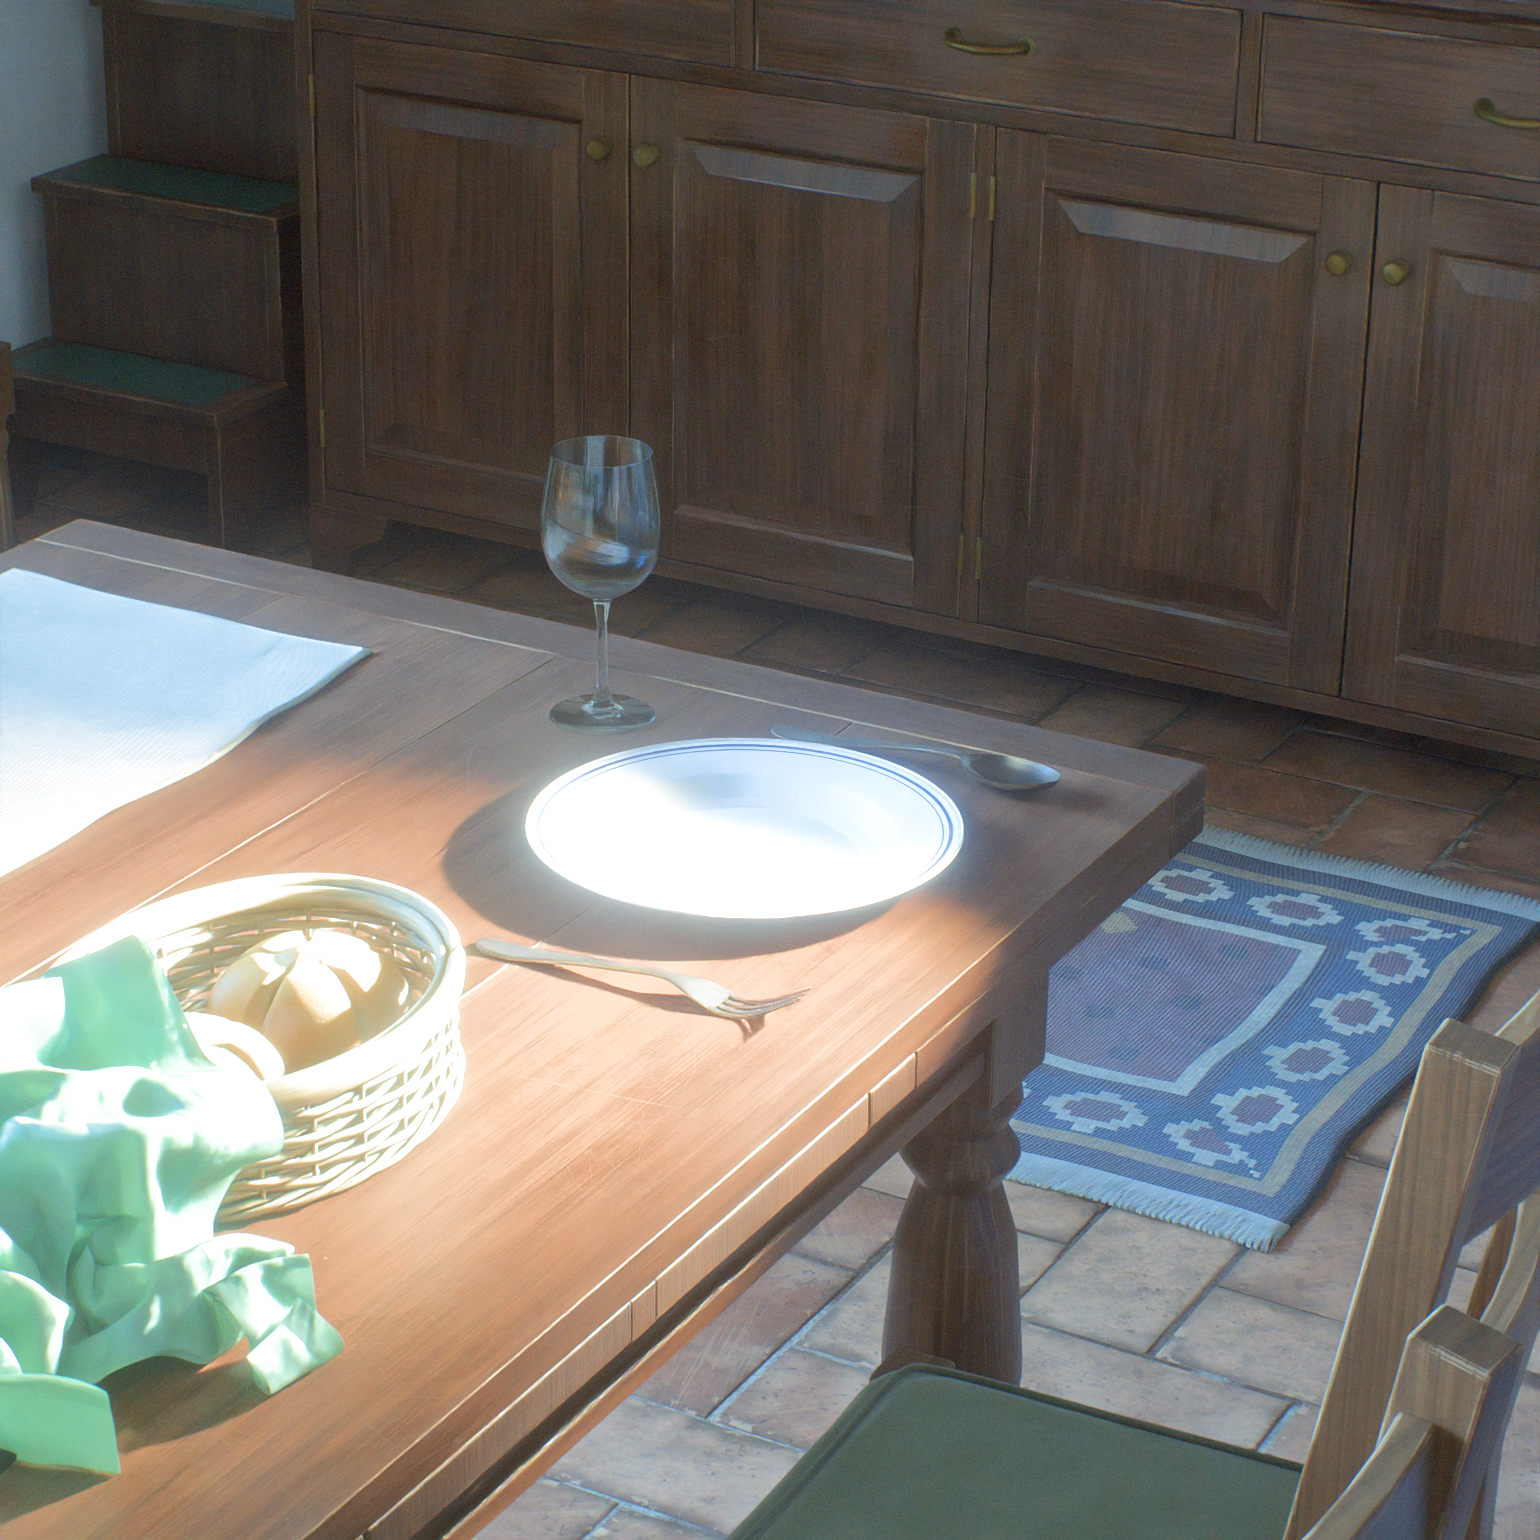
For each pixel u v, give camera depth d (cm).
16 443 507.6
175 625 262.9
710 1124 199.3
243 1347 178.7
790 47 432.9
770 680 256.0
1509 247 399.4
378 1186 192.9
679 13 438.5
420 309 470.7
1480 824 426.1
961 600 446.6
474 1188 192.8
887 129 430.5
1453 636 418.0
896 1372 237.2
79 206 502.8
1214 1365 322.5
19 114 508.5
